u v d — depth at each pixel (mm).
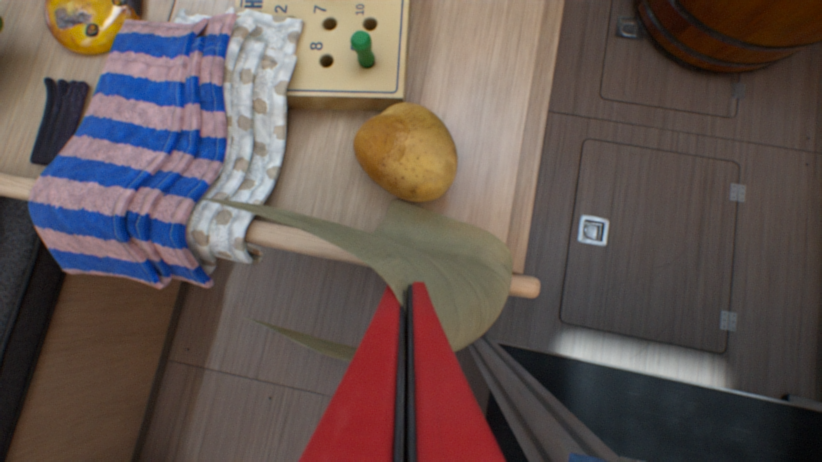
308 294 1024
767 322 955
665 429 716
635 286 985
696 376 944
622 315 975
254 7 319
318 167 319
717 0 832
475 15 334
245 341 1013
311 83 305
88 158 283
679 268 986
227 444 975
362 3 314
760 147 1024
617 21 1102
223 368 1005
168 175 283
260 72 297
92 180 271
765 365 940
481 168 312
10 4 361
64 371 730
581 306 984
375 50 307
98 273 306
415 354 74
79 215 266
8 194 313
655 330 965
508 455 723
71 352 737
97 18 336
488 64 326
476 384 967
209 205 286
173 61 301
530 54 326
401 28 309
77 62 347
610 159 1040
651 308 974
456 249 282
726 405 718
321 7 316
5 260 606
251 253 319
